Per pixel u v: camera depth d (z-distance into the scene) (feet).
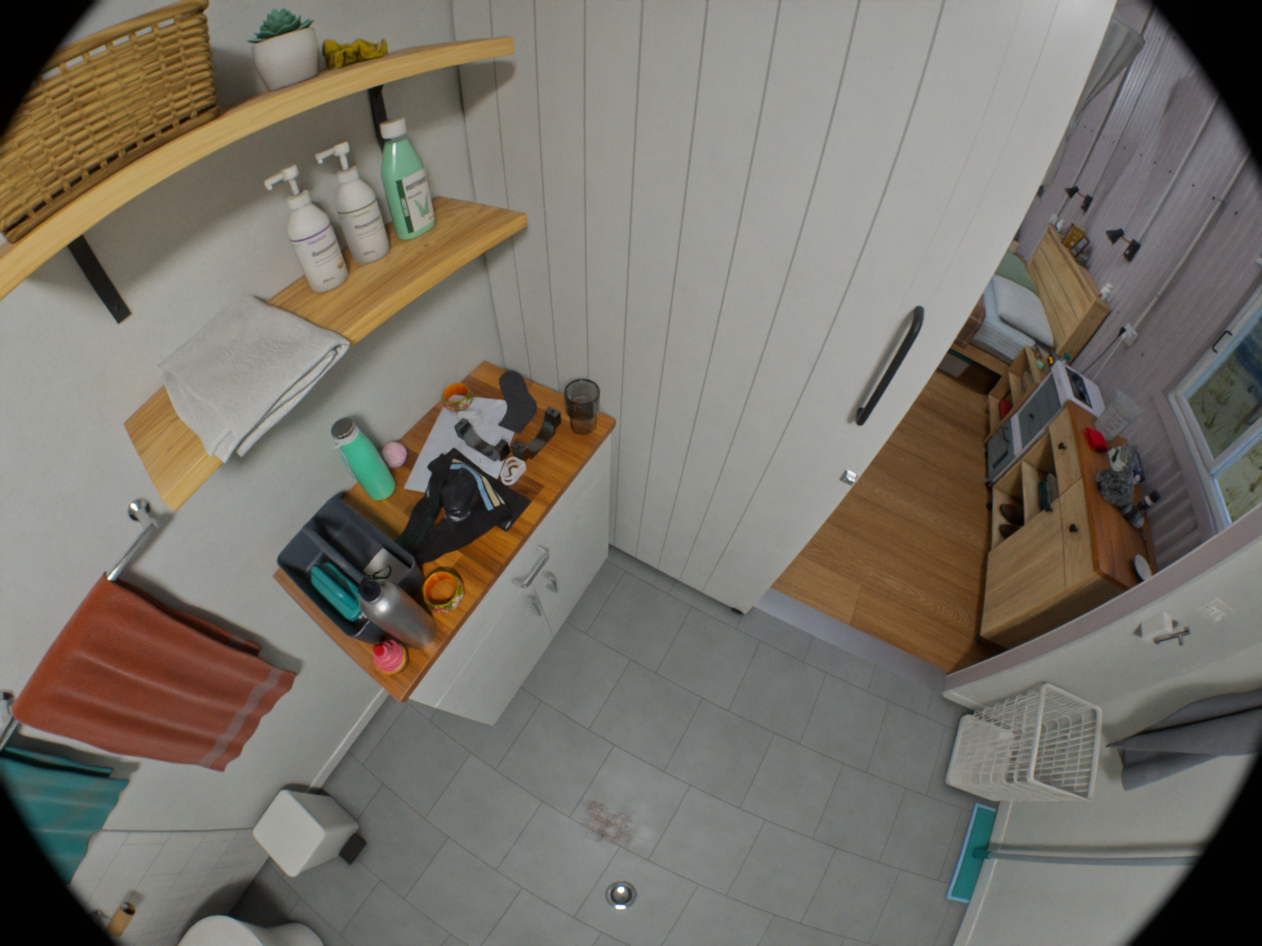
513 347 4.038
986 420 7.955
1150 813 1.760
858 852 3.732
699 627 5.460
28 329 0.848
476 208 2.491
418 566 2.805
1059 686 3.416
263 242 1.770
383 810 3.890
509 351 4.115
